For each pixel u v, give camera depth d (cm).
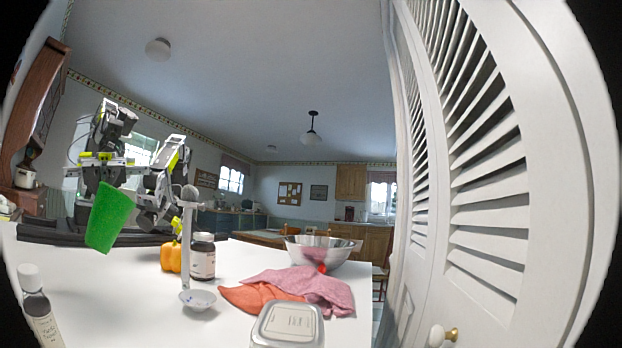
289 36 120.7
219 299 32.9
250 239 199.5
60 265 14.4
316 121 267.9
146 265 37.5
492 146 41.3
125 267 31.1
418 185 56.2
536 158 7.3
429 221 36.4
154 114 237.0
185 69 152.9
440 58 26.1
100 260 27.4
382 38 110.7
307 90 194.4
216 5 85.9
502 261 11.8
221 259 61.6
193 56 135.8
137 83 159.6
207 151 362.9
